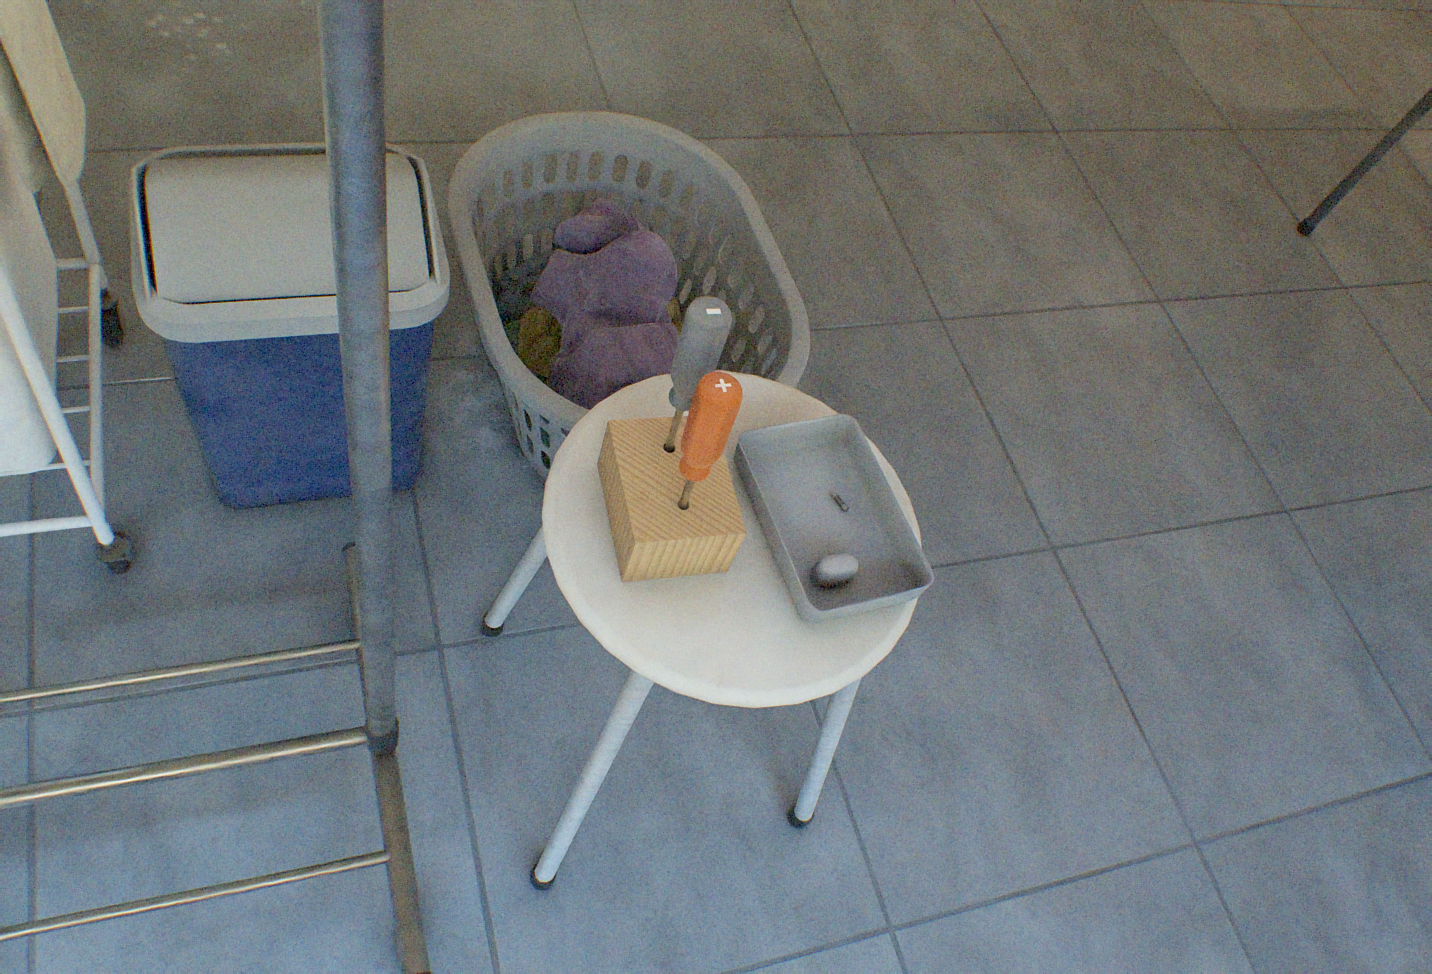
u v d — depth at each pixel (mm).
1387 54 2535
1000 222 1906
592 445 919
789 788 1284
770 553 900
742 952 1177
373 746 1079
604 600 845
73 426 1331
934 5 2219
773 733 1316
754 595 876
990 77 2128
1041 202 1959
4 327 967
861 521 932
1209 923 1307
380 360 600
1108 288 1875
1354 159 2261
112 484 1303
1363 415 1846
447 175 1684
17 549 1236
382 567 789
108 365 1386
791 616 873
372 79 452
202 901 1091
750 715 1322
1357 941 1335
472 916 1138
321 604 1281
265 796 1156
